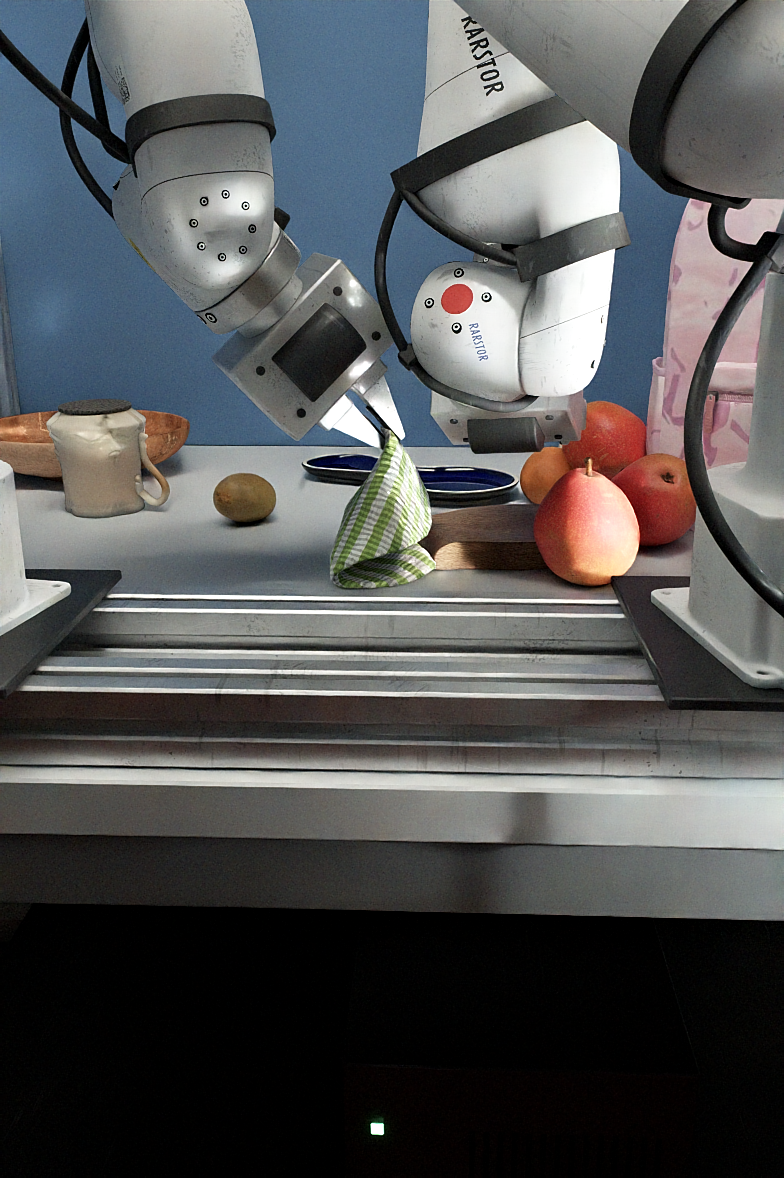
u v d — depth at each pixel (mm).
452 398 713
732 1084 1091
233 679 500
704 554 524
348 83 1155
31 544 869
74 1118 1050
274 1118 1049
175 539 884
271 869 513
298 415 717
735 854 501
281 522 936
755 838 486
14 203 1207
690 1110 745
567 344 660
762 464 508
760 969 1261
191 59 564
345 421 753
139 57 562
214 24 564
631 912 513
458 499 979
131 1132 1034
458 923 897
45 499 1018
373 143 1172
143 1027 1170
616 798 483
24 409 1278
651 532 826
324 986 1232
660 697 481
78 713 494
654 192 1176
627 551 742
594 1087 742
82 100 1171
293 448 1264
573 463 953
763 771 489
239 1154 1009
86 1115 1054
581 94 437
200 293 667
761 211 806
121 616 597
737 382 823
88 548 858
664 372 882
